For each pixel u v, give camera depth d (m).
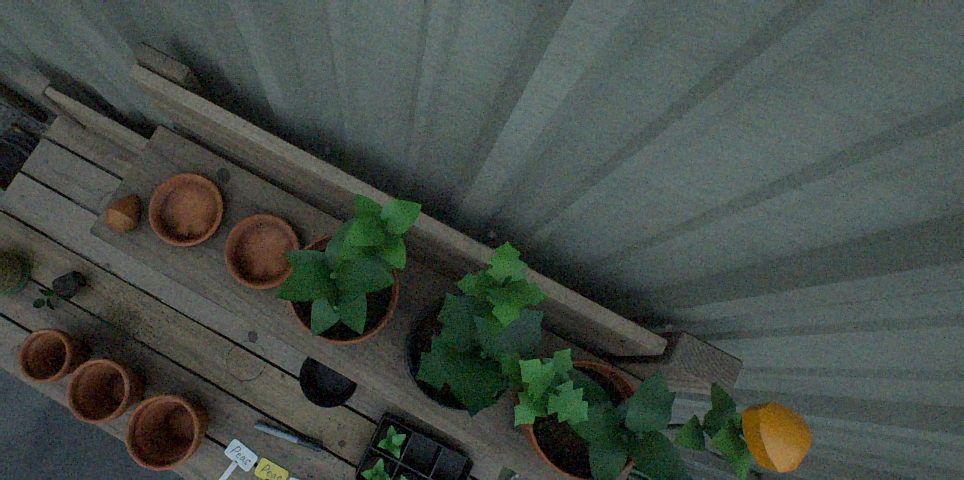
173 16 0.471
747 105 0.236
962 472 0.508
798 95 0.218
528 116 0.300
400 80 0.371
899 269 0.260
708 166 0.288
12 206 1.017
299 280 0.371
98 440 1.803
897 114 0.203
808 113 0.223
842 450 0.640
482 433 0.532
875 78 0.194
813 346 0.425
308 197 0.602
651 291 0.489
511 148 0.343
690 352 0.447
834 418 0.503
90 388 0.895
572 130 0.321
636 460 0.350
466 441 0.530
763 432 0.278
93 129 1.018
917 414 0.425
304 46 0.397
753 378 0.570
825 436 0.630
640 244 0.412
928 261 0.246
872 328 0.348
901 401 0.435
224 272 0.563
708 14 0.205
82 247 1.001
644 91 0.260
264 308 0.556
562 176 0.379
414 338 0.468
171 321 0.975
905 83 0.190
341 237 0.391
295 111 0.501
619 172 0.329
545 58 0.248
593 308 0.464
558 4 0.224
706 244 0.364
